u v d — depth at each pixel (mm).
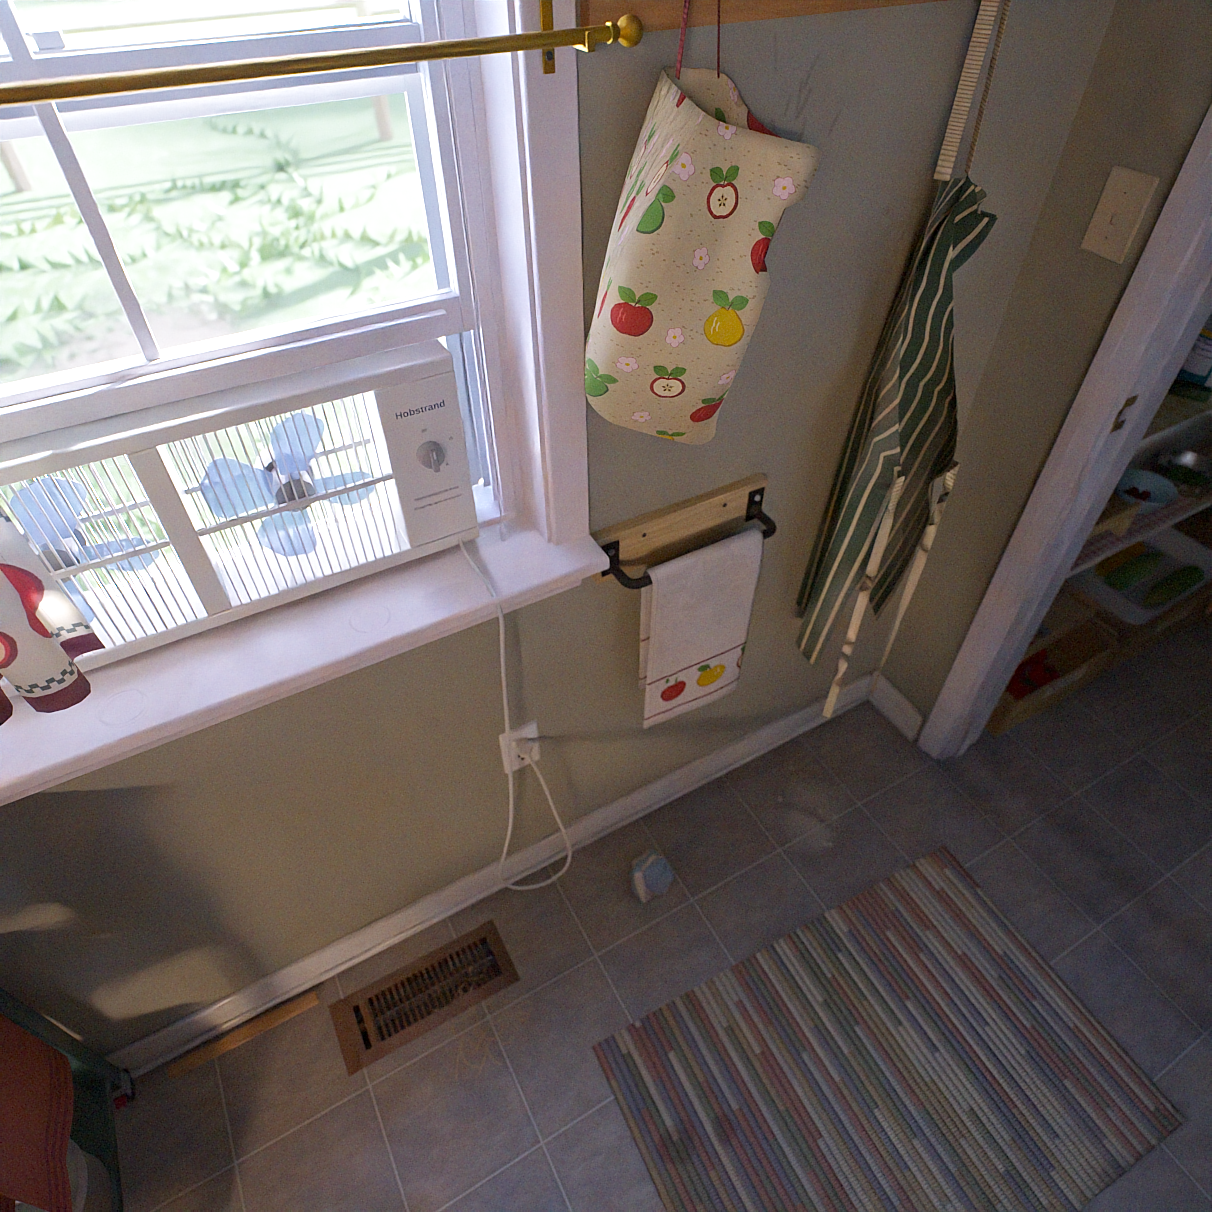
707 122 759
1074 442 1297
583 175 828
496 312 959
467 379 1098
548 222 827
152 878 1151
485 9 736
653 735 1629
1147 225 1104
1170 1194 1298
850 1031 1465
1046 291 1264
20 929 1083
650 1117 1367
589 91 779
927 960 1557
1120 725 1971
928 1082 1407
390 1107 1380
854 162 992
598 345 882
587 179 833
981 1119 1367
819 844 1738
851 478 1210
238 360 837
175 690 940
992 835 1756
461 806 1437
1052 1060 1433
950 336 1140
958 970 1544
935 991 1516
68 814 1004
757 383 1148
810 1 814
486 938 1612
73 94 524
